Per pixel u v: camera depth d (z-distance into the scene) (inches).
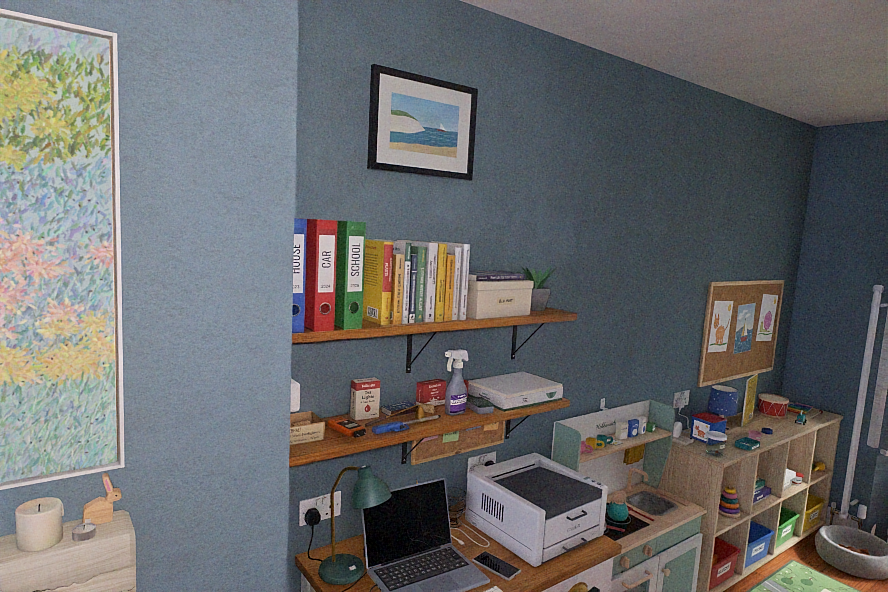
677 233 114.79
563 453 96.91
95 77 39.38
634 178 104.17
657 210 109.71
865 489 138.88
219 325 48.03
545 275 86.67
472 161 80.50
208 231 46.50
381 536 71.31
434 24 74.85
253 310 49.58
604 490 79.88
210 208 46.36
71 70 38.53
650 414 114.65
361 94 70.04
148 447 45.99
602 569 79.06
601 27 83.83
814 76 102.36
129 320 43.95
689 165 114.09
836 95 114.42
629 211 104.60
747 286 134.02
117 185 40.97
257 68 47.07
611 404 109.27
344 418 70.29
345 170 70.13
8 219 37.59
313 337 59.90
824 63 94.74
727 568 116.67
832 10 73.26
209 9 44.36
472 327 72.81
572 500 75.86
